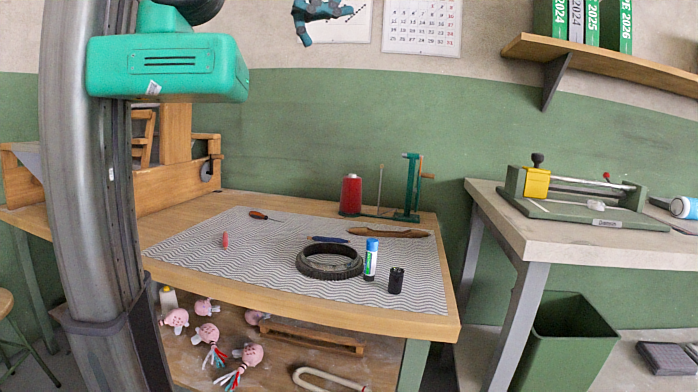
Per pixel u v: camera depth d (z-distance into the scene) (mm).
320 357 1126
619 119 1042
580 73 1045
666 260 458
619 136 1055
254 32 1275
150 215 970
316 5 429
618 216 650
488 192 941
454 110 1187
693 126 952
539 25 956
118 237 440
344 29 1198
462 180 1235
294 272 692
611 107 1041
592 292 1203
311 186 1366
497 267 1275
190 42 331
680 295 1097
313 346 1165
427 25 1132
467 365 1033
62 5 282
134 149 983
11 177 815
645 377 829
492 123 1166
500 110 1149
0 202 912
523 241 530
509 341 611
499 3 1058
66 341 1128
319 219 1087
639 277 1138
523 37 848
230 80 361
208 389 888
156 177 996
